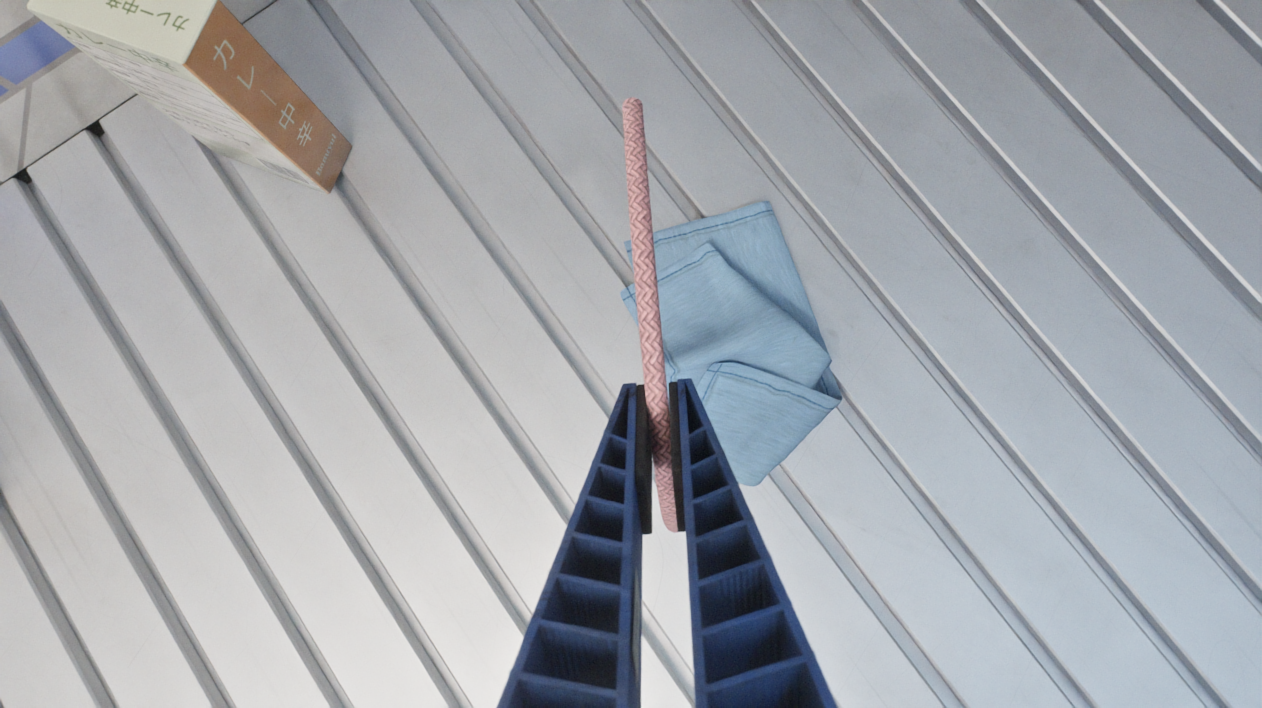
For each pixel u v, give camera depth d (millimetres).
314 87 544
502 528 484
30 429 513
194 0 383
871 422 483
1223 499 463
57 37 486
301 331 514
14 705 483
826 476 478
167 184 538
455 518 499
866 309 495
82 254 532
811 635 463
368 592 482
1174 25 516
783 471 492
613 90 531
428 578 481
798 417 471
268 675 477
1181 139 502
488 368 502
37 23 472
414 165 530
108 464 506
